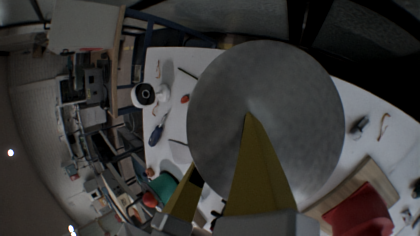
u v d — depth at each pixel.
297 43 0.661
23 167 0.762
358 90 0.134
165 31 0.670
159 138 0.424
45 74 1.313
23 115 0.981
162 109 0.383
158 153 0.451
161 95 0.350
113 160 1.081
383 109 0.107
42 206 0.876
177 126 0.363
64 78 1.510
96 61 0.518
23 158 0.854
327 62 0.619
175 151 0.387
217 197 0.346
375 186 0.111
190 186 0.080
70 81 0.444
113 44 0.359
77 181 2.383
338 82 0.153
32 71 1.013
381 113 0.111
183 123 0.348
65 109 1.933
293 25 0.446
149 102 0.302
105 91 0.461
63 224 1.307
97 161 2.966
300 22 0.392
